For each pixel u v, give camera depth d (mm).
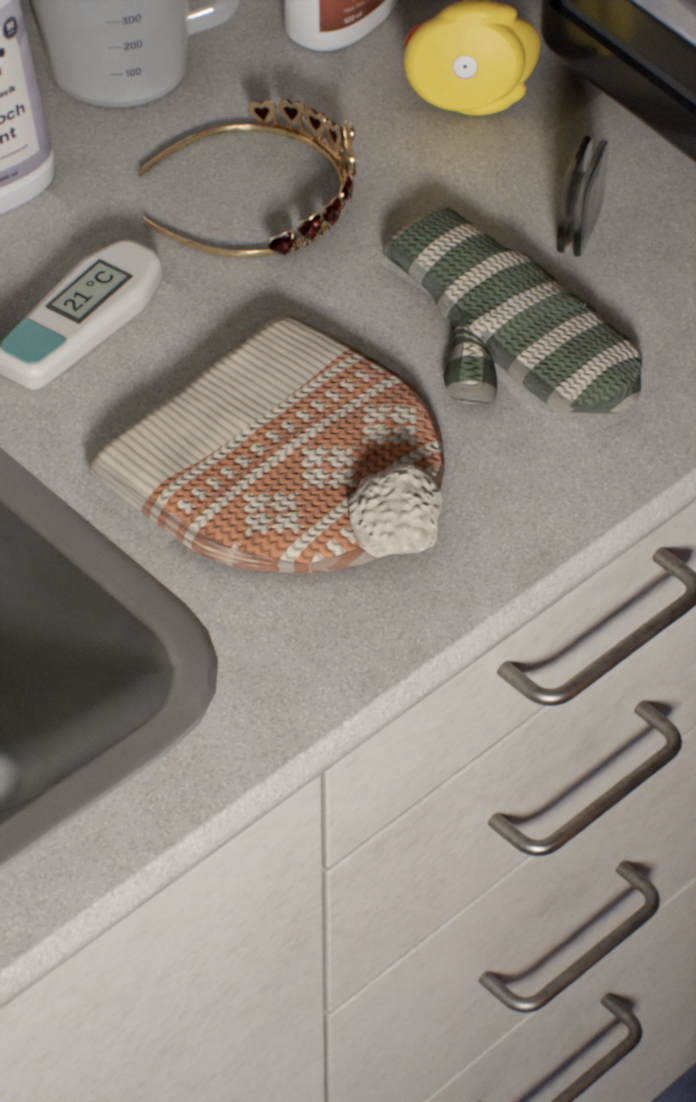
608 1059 1948
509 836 1677
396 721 1531
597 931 1908
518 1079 1956
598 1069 1943
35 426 1578
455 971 1776
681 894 1980
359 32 1807
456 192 1715
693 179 1723
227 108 1768
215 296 1651
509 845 1727
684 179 1723
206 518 1505
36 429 1576
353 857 1586
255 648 1468
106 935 1437
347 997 1684
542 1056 1964
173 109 1767
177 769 1414
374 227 1693
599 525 1528
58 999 1439
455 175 1725
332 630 1476
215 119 1761
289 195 1712
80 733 1600
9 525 1548
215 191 1714
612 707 1721
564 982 1806
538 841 1672
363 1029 1726
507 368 1597
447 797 1628
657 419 1583
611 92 1736
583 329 1603
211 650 1464
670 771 1842
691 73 1660
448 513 1534
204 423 1553
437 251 1647
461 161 1734
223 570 1505
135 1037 1522
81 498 1540
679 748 1724
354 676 1455
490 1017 1859
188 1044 1571
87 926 1358
